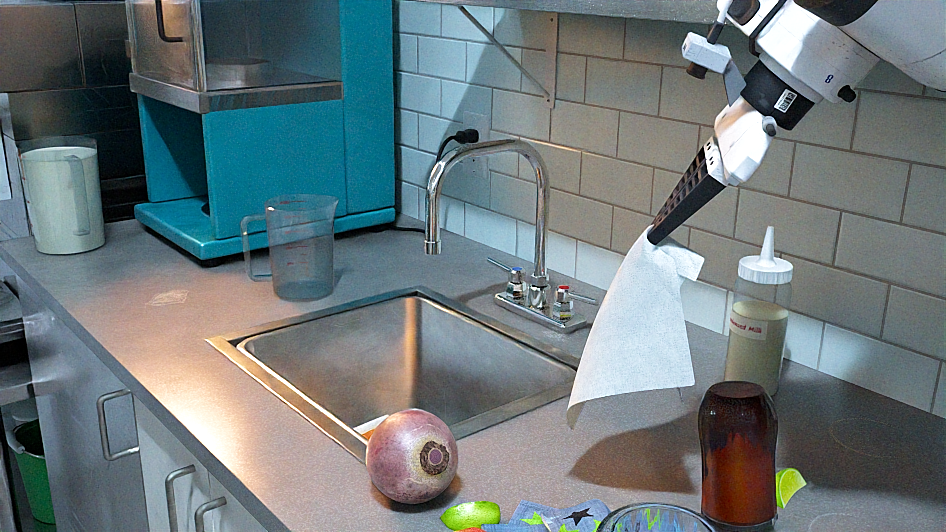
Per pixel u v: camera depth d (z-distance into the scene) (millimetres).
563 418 1045
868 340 1117
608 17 1340
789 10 691
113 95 1845
